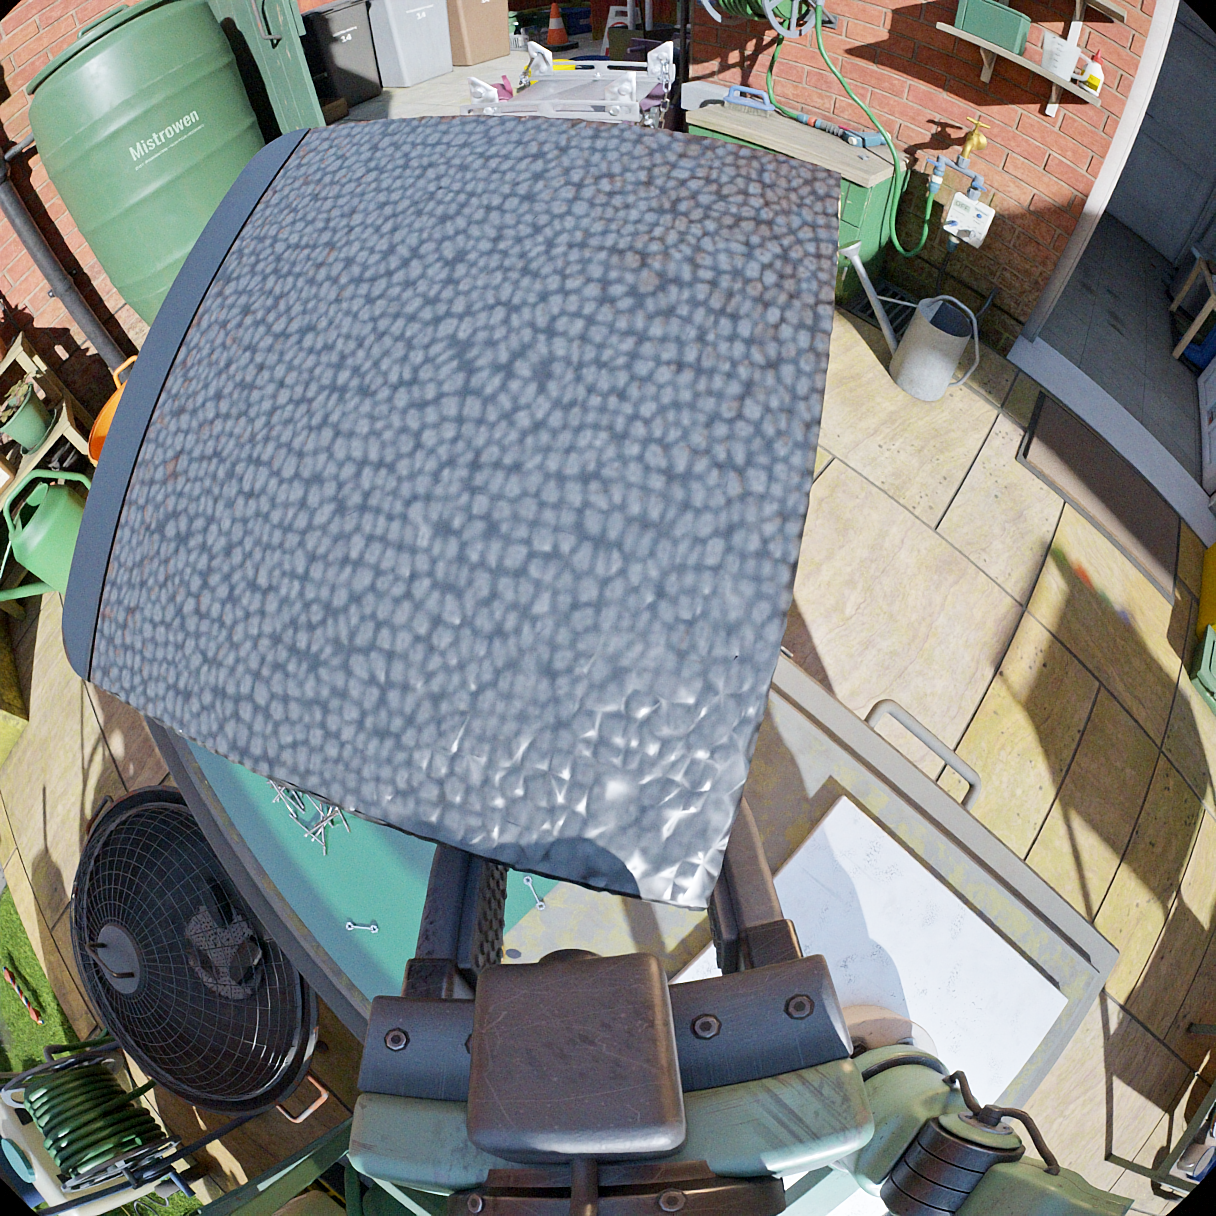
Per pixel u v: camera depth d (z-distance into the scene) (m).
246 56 0.848
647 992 0.061
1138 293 1.799
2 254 0.734
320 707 0.082
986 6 0.548
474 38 2.999
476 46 3.083
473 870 0.113
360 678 0.082
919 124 1.076
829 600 1.144
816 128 1.227
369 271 0.089
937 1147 0.158
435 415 0.085
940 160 1.049
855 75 1.070
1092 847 0.866
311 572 0.084
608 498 0.083
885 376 1.413
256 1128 0.679
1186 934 0.702
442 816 0.080
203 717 0.083
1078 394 1.413
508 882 0.439
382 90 3.143
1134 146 1.696
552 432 0.084
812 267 0.086
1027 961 0.367
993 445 1.311
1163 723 0.954
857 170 1.088
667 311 0.086
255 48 0.806
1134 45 0.358
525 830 0.079
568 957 0.068
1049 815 0.914
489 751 0.081
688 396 0.084
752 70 1.273
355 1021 0.396
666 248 0.087
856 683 1.069
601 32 3.307
